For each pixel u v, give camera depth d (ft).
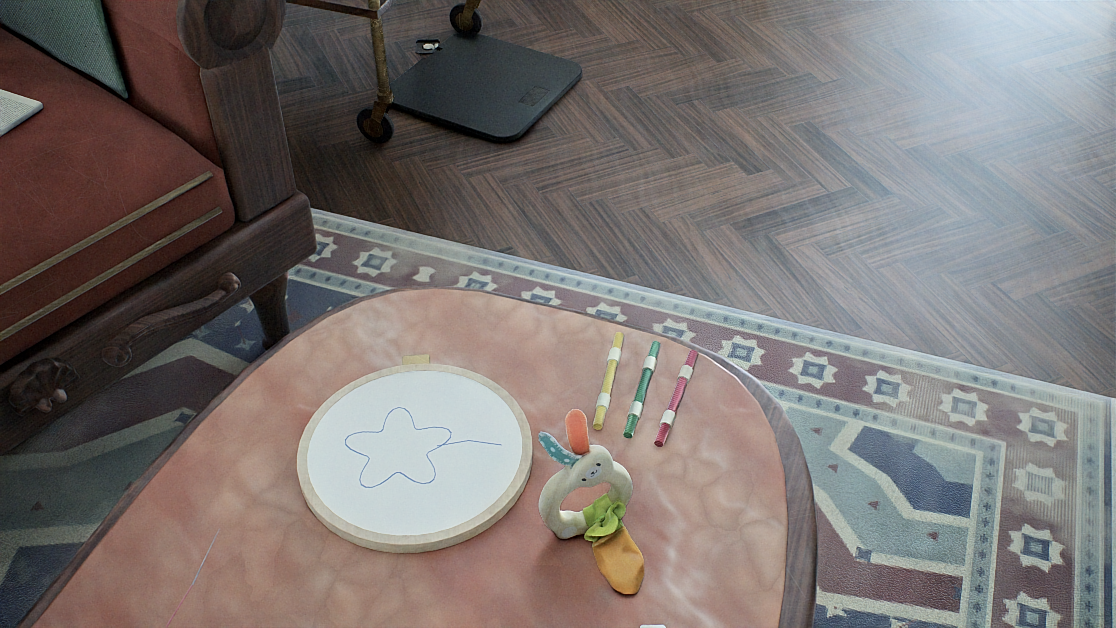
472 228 6.029
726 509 2.815
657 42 7.502
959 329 5.480
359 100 6.950
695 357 3.183
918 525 4.596
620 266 5.808
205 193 4.232
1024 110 6.925
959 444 4.917
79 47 4.513
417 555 2.707
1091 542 4.541
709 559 2.705
